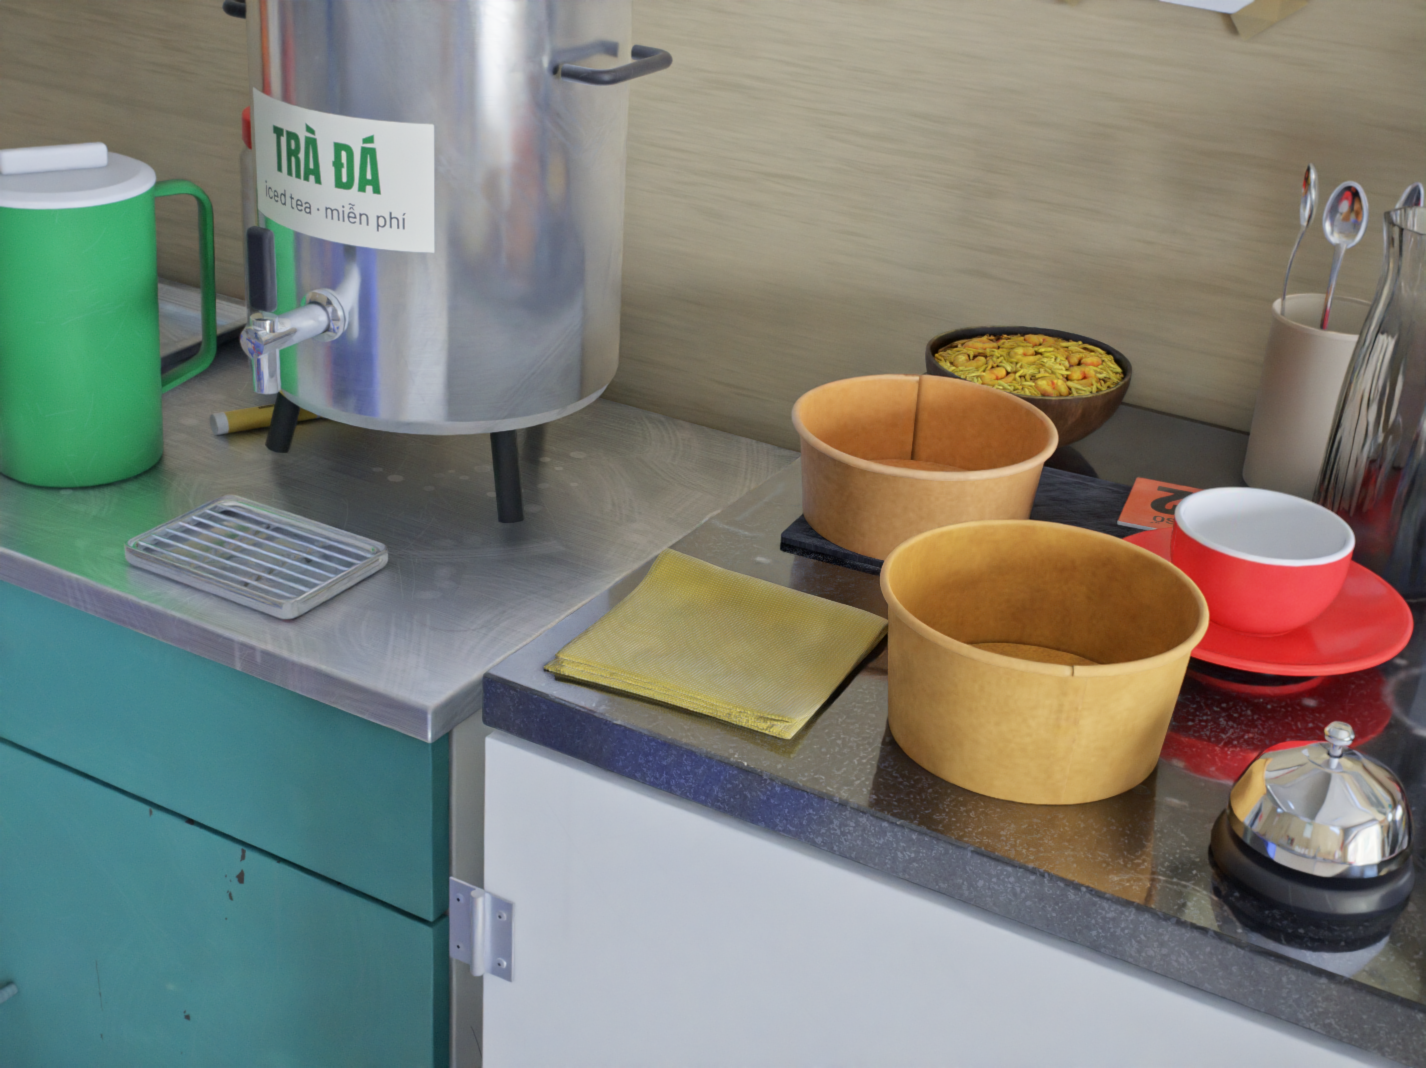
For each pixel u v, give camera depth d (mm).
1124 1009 825
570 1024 1002
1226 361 1287
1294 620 983
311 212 1222
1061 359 1232
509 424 1281
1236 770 907
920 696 877
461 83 1170
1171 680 865
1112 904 811
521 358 1262
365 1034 1267
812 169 1390
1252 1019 798
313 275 1241
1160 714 873
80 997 1420
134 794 1310
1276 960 782
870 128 1356
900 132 1346
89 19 1691
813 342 1440
